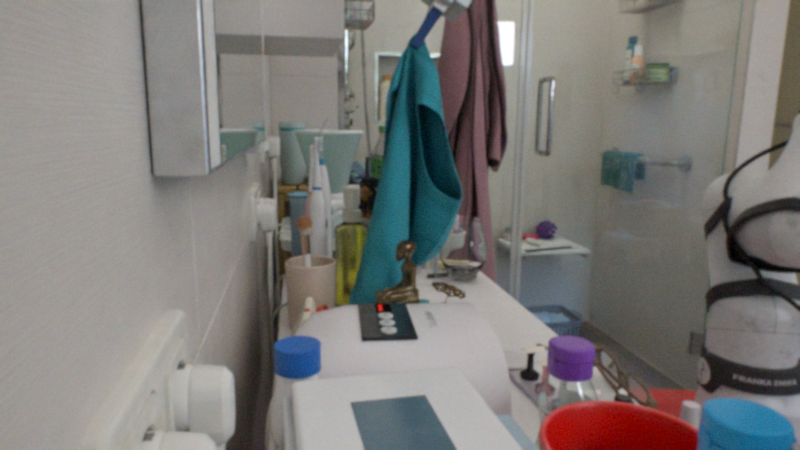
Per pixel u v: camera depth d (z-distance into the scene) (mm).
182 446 240
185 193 395
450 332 540
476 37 1641
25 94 165
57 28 189
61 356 186
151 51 292
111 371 234
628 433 402
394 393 380
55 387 181
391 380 399
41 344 172
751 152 2013
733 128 2021
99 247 223
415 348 510
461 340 525
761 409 256
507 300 946
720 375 767
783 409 738
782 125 2189
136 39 282
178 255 368
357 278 818
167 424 287
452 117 1676
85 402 206
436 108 760
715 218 781
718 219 771
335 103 1733
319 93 1720
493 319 854
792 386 737
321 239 890
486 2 1709
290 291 786
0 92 151
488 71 1718
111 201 239
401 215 789
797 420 738
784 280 762
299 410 357
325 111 1733
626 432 402
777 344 729
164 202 333
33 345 167
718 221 775
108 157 236
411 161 852
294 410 361
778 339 728
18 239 159
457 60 1655
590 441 404
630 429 401
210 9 323
